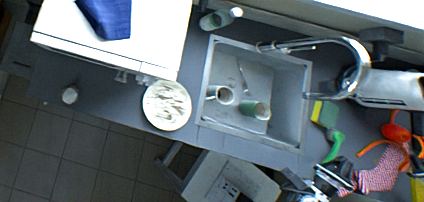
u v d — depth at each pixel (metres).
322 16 0.795
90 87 0.881
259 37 0.931
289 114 0.920
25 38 1.302
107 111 0.865
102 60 0.636
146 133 1.697
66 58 0.901
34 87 0.877
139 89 0.882
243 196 1.114
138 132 1.698
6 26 1.688
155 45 0.644
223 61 1.063
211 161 1.231
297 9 0.797
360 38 0.803
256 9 0.854
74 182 1.625
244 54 0.998
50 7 0.661
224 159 1.234
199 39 0.925
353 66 0.888
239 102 1.028
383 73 0.792
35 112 1.712
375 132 0.867
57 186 1.618
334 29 0.862
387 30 0.744
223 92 1.004
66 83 0.882
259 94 1.036
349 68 0.885
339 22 0.802
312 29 0.876
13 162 1.643
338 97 0.594
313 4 0.689
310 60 0.916
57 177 1.629
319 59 0.918
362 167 0.842
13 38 1.301
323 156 0.847
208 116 1.014
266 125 1.009
